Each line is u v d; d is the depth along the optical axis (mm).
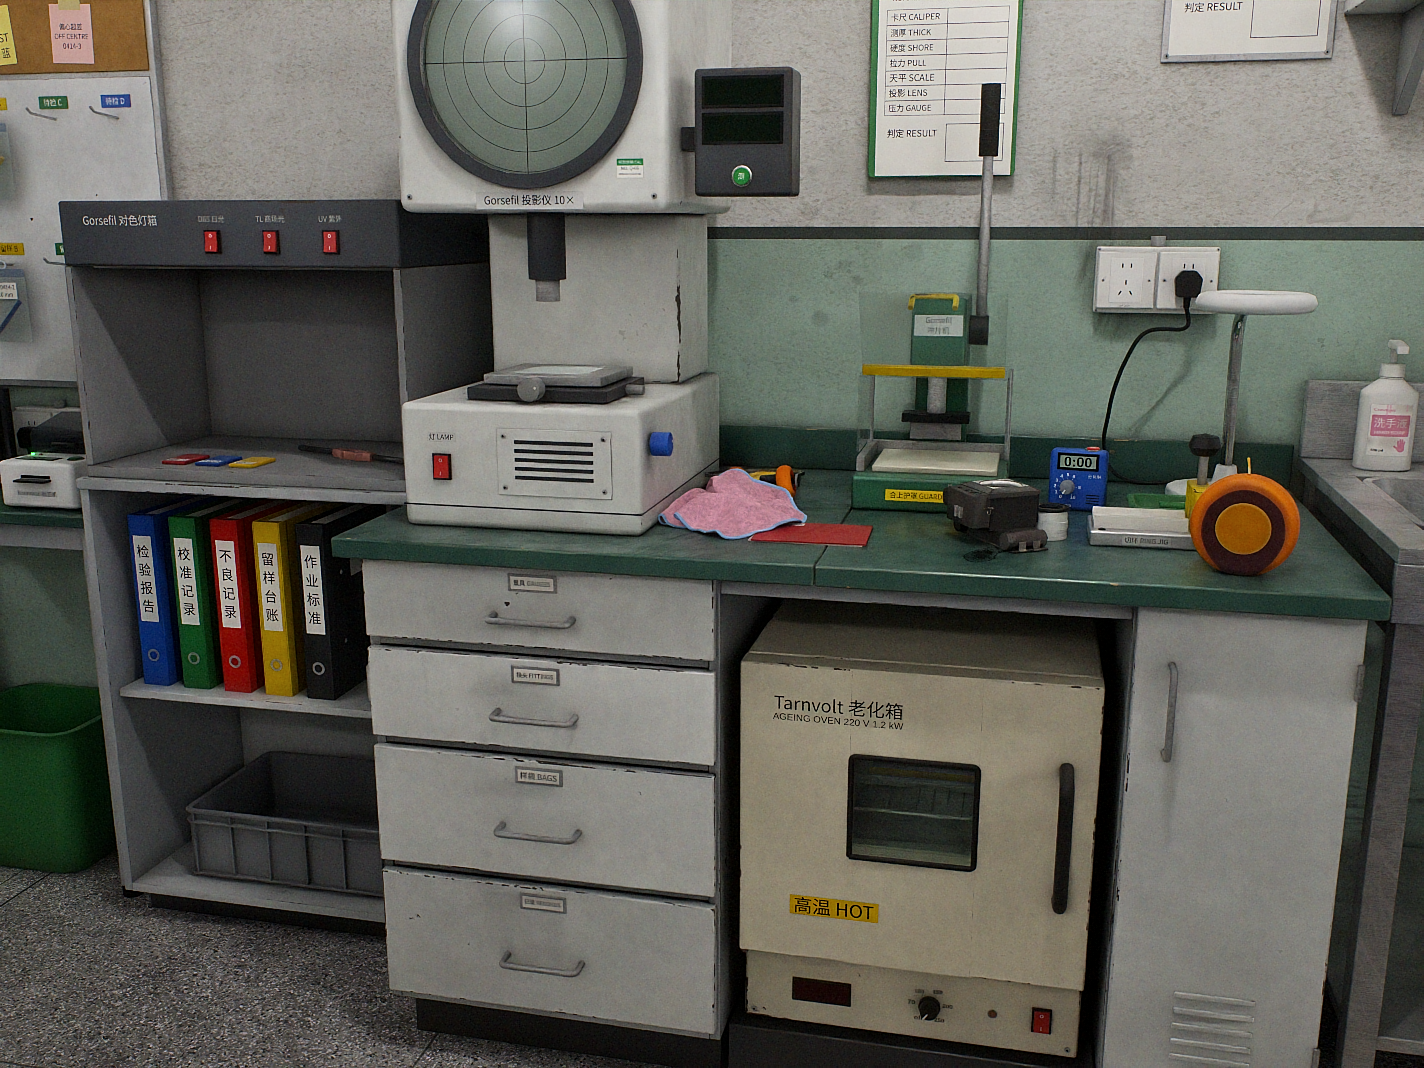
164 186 2402
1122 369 2022
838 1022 1866
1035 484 2118
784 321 2222
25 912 2388
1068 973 1727
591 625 1743
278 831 2291
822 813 1756
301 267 2014
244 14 2317
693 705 1736
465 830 1859
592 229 1965
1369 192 1979
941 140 2074
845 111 2124
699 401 2026
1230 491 1549
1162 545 1694
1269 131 1991
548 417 1750
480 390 1806
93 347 2159
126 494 2269
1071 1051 1795
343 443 2390
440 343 2119
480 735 1819
